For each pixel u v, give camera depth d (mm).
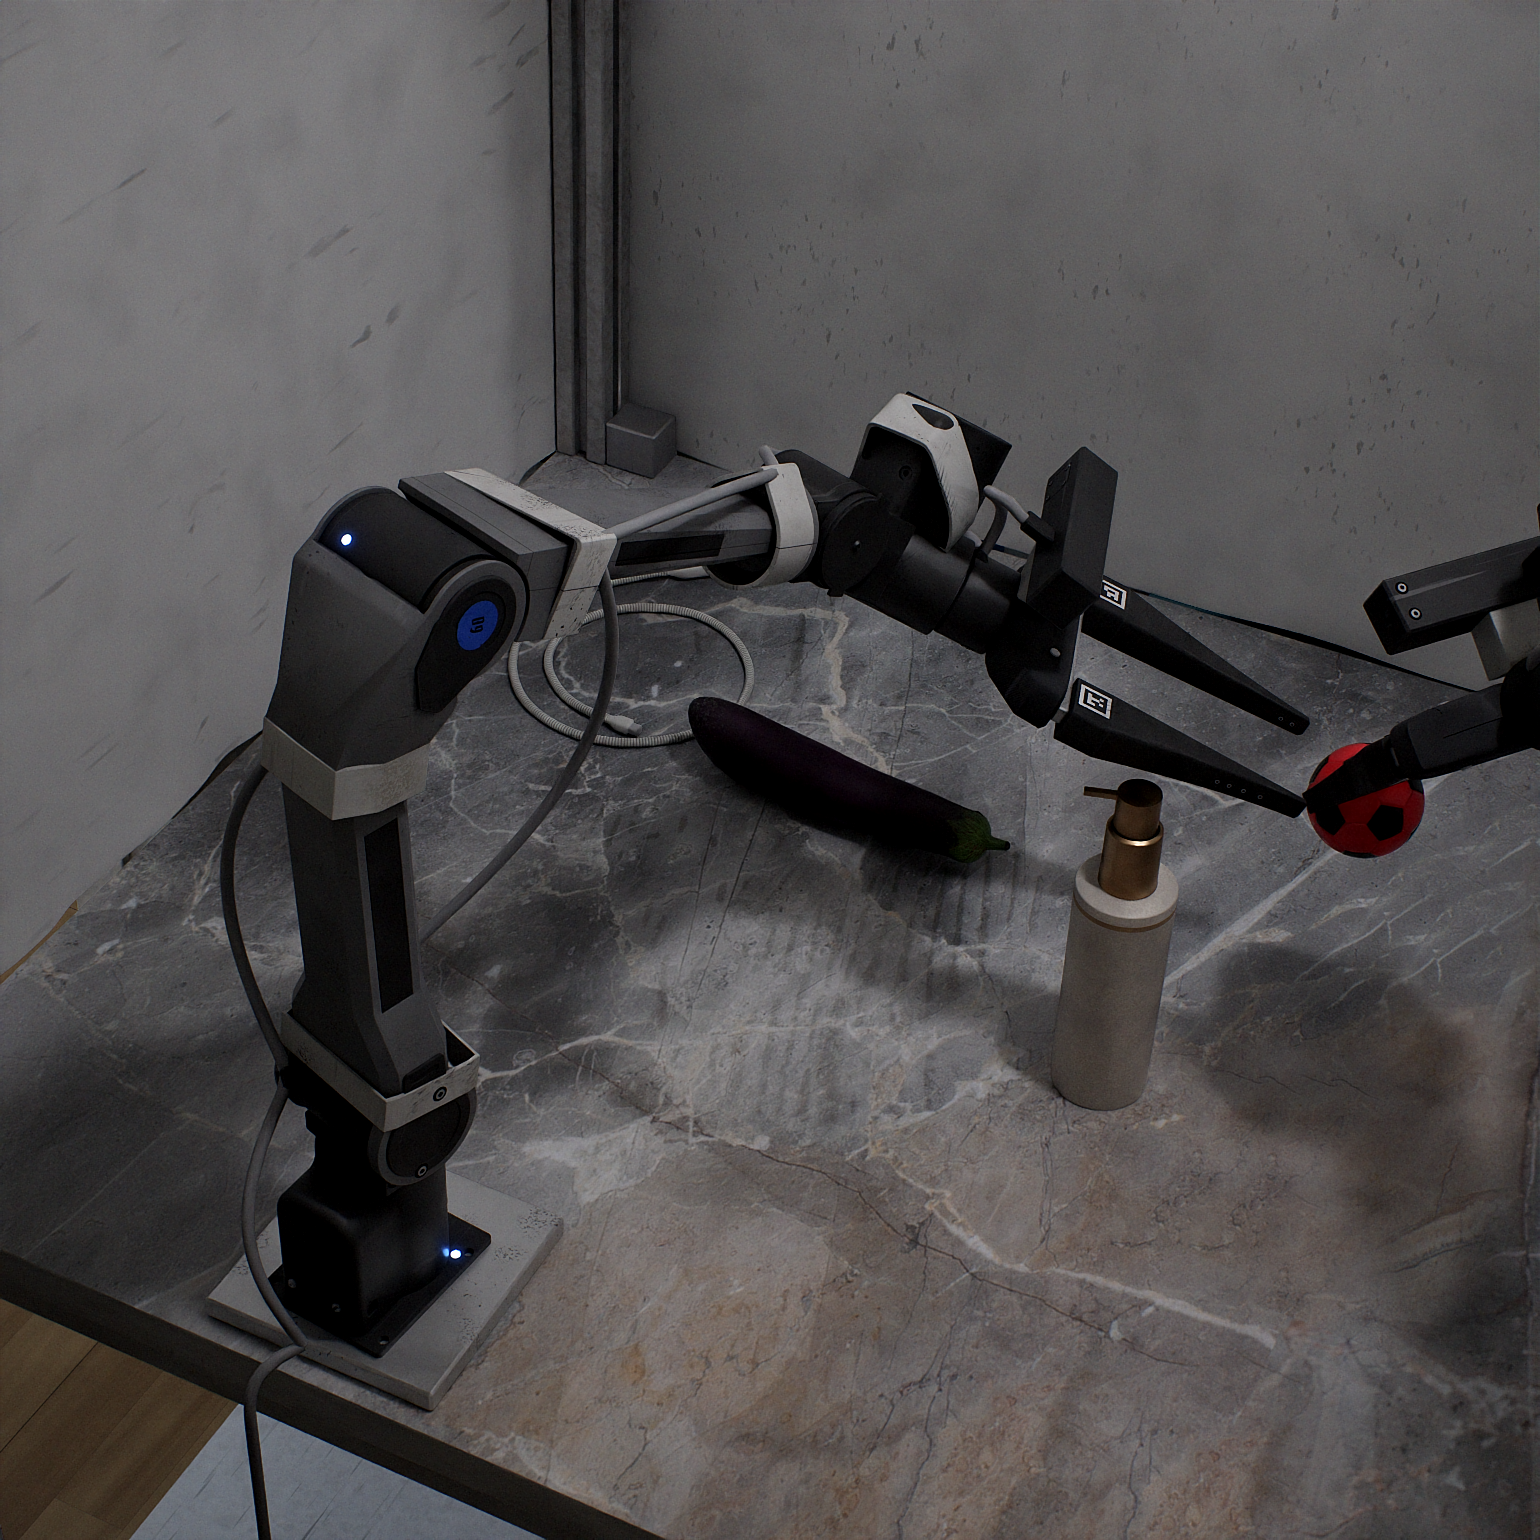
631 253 2043
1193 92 1777
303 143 1684
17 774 1611
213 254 1634
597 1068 1620
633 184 2009
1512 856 1795
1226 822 1811
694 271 2023
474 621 1233
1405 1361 1476
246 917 1708
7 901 1642
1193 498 1944
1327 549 1925
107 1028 1630
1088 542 1468
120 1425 2353
